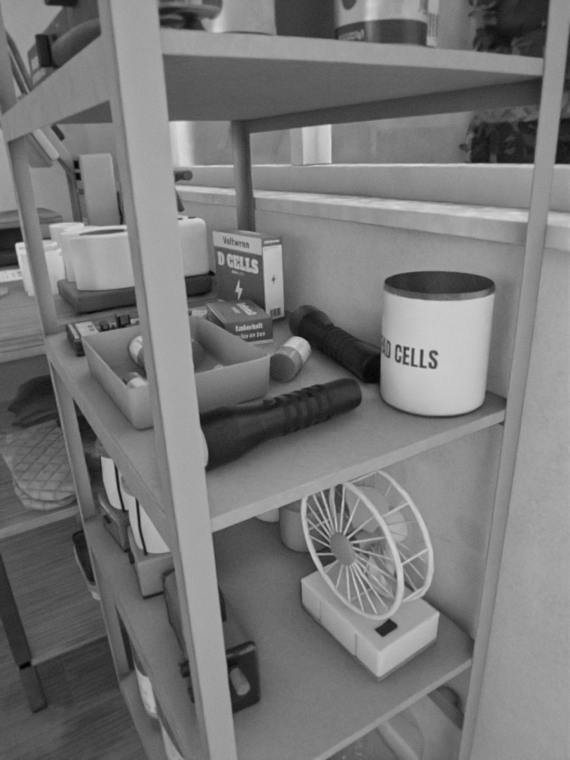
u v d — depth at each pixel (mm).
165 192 306
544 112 437
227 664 572
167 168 302
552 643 608
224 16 393
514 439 556
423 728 876
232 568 827
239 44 303
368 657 639
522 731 680
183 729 592
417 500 761
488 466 634
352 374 635
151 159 297
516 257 541
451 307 482
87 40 340
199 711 458
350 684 636
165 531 409
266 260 803
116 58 273
